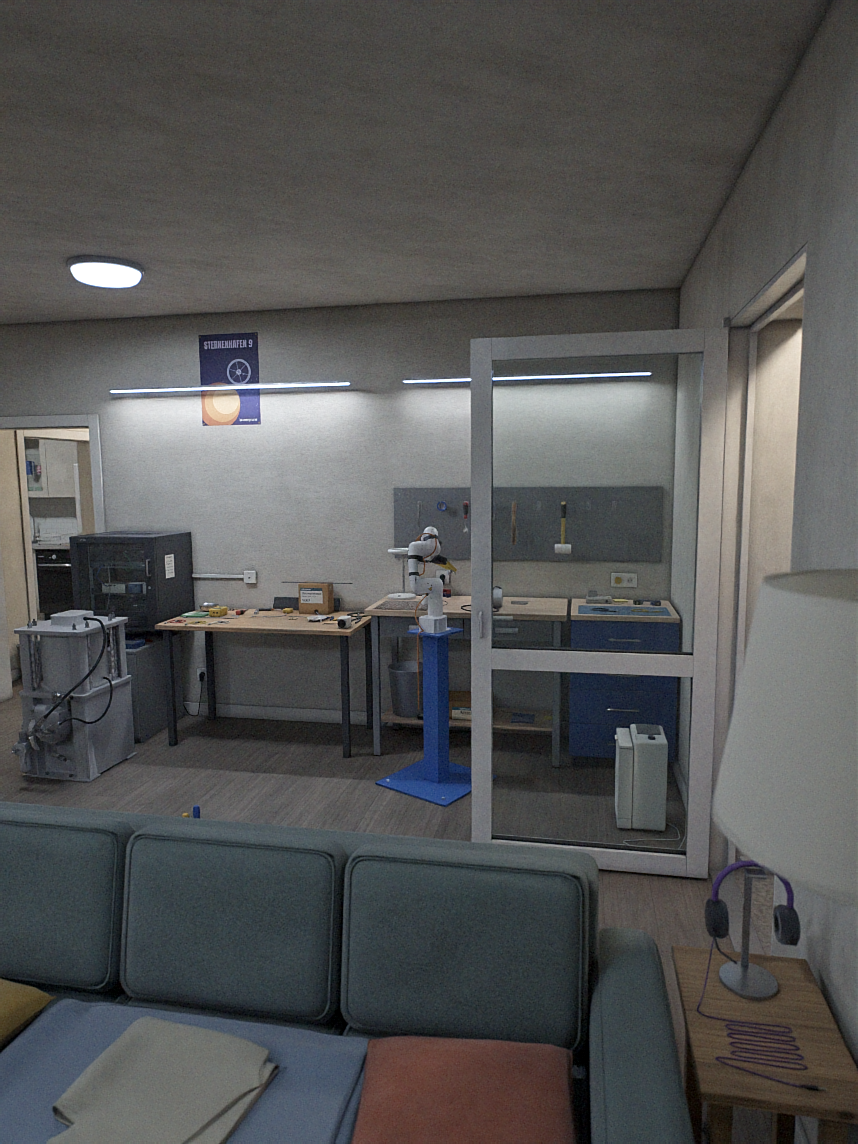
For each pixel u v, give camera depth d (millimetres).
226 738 4858
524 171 2700
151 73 2025
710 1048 1474
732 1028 1526
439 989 1620
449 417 4748
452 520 4807
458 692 4801
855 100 1583
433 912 1622
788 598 760
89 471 7312
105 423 5214
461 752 4575
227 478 5088
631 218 3205
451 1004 1612
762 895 2995
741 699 832
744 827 784
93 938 1798
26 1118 1436
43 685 4266
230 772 4296
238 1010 1735
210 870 1740
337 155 2551
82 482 7341
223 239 3437
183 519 5188
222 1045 1567
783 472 2956
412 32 1849
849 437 1588
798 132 2003
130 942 1779
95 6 1736
